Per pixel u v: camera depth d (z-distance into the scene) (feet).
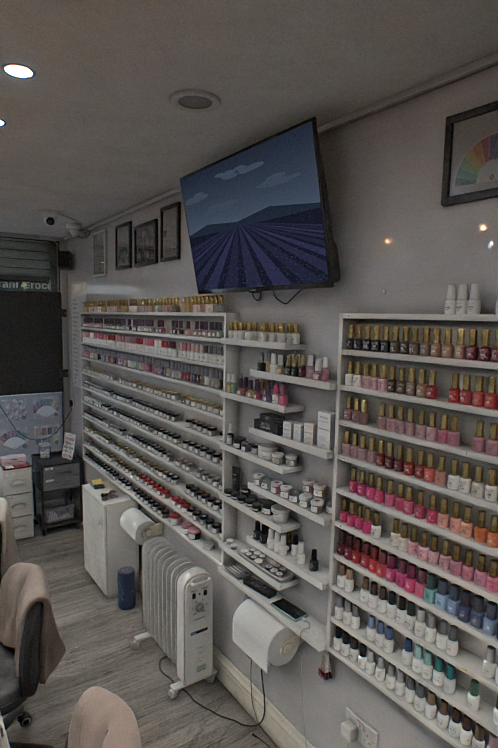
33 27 3.796
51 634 6.735
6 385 13.963
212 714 7.652
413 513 4.883
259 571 6.774
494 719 4.229
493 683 4.189
